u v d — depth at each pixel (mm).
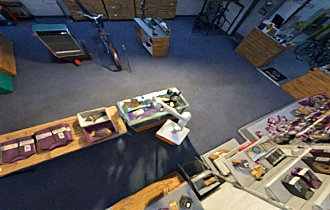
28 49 2929
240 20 4578
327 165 1066
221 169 1785
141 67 3286
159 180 1849
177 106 1684
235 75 3842
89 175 1847
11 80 2386
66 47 2458
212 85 3405
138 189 1861
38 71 2654
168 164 2123
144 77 3111
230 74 3823
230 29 5063
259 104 3332
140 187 1879
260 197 1167
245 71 4058
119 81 2901
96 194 1745
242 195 1316
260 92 3613
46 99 2354
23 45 2967
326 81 3001
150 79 3111
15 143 1284
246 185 1384
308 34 7314
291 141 1994
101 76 2885
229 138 2609
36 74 2606
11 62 2560
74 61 2983
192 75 3480
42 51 2973
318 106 3268
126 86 2859
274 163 1549
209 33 5072
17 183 1661
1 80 2177
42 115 2186
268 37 3549
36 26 2146
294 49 5749
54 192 1678
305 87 3395
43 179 1730
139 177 1946
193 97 3045
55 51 2440
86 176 1834
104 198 1737
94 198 1718
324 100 3195
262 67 4383
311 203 908
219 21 4838
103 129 1535
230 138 2613
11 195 1591
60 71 2755
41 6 3427
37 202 1599
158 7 4368
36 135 1325
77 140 1423
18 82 2438
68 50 2524
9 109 2141
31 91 2386
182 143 2367
